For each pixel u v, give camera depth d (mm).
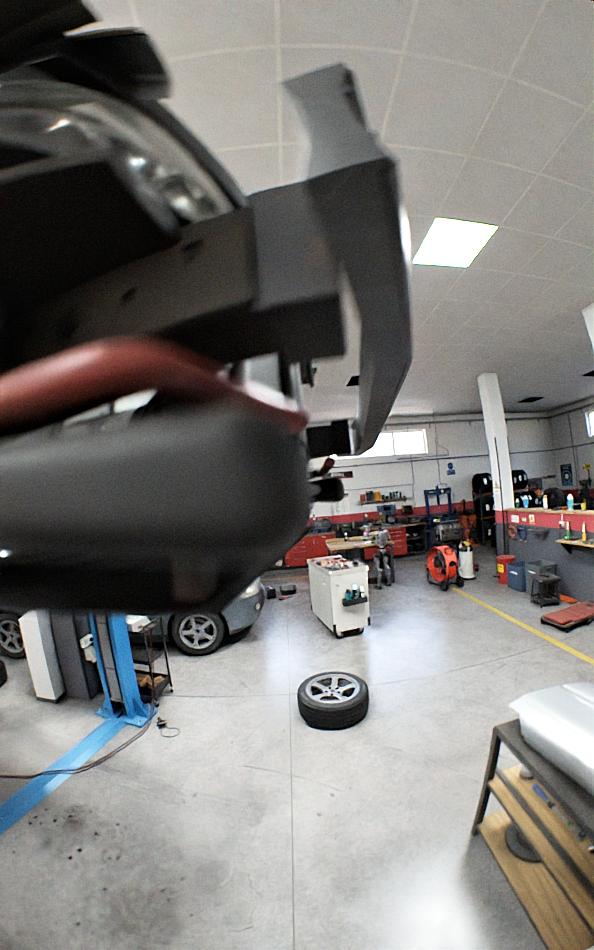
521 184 1472
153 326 228
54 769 1655
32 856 920
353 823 1325
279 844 1228
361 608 4004
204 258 220
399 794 1484
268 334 260
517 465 9024
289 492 175
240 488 157
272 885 965
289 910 817
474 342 4218
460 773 1529
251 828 1351
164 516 152
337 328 237
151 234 211
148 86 210
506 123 1041
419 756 1782
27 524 149
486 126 1101
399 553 8371
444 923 609
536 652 2703
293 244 200
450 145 1297
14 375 157
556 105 803
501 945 407
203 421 162
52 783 1523
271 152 1438
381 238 147
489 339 4090
